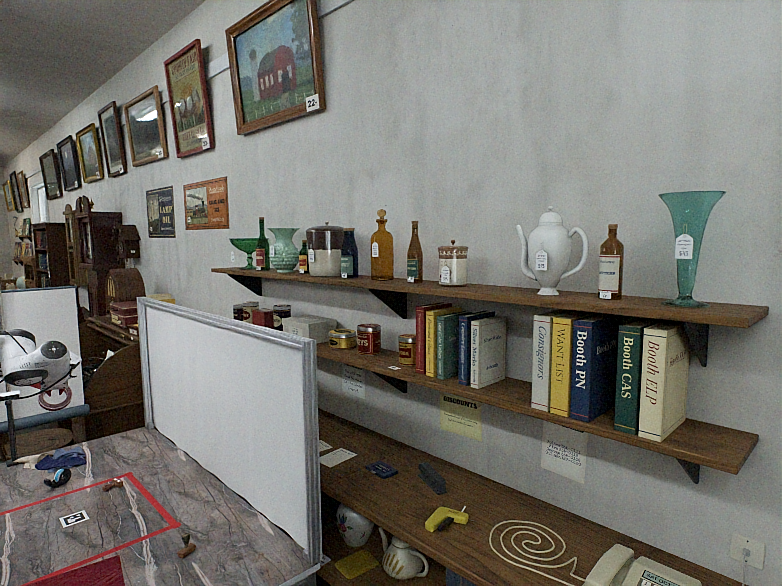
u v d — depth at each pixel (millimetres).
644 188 1349
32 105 5497
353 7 2128
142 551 1645
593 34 1412
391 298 1974
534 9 1534
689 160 1266
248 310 2733
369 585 1832
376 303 2180
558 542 1425
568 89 1478
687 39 1247
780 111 1127
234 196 3045
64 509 1905
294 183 2563
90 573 1537
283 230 2401
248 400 1874
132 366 3104
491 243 1720
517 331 1674
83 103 5337
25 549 1661
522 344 1665
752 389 1210
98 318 3927
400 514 1576
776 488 1191
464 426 1875
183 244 3683
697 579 1268
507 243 1674
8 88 4873
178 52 3246
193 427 2303
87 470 2224
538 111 1553
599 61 1406
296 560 1592
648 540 1419
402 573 1819
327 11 2228
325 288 2444
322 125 2352
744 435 1199
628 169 1374
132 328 3247
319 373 2543
